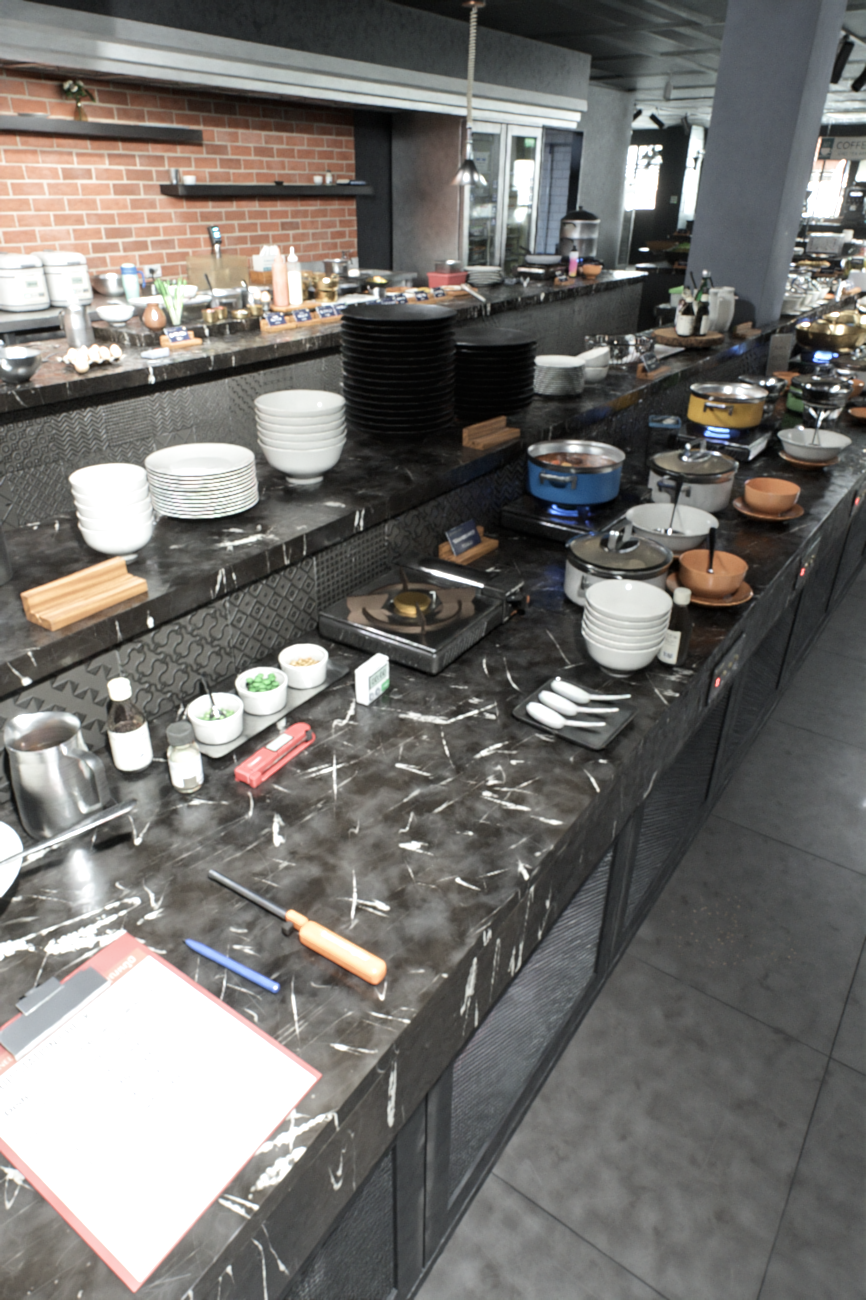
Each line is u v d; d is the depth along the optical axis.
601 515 2.063
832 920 2.028
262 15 4.419
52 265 4.648
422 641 1.486
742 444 2.642
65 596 1.230
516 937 1.104
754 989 1.851
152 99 5.237
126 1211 0.720
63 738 1.145
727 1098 1.631
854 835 2.294
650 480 2.305
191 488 1.516
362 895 1.041
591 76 8.954
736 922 2.017
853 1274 1.376
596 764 1.282
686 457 2.238
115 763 1.243
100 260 5.260
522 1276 1.364
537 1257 1.388
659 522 2.065
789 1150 1.547
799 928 2.004
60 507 2.978
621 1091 1.640
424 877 1.069
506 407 2.158
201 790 1.216
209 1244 0.702
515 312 5.119
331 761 1.280
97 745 1.291
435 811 1.181
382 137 6.983
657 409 2.875
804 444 2.597
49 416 2.845
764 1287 1.357
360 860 1.094
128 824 1.150
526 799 1.207
